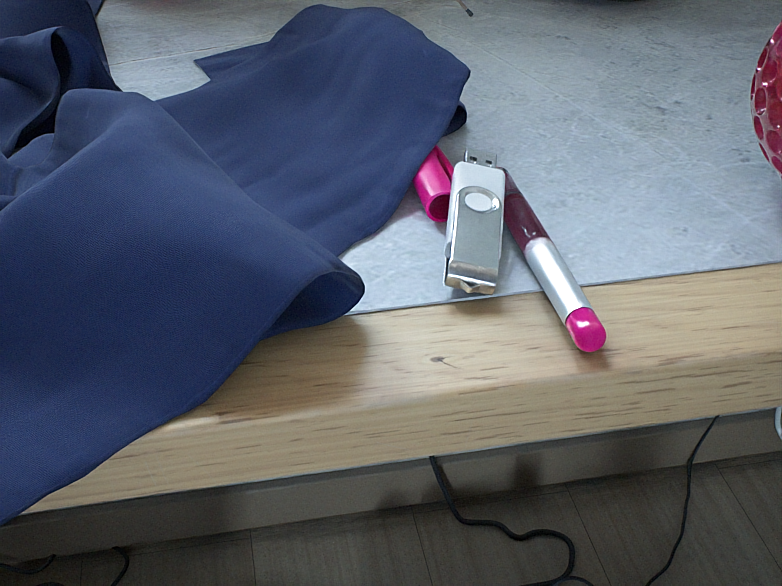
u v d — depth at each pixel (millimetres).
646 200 403
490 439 328
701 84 490
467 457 1269
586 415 329
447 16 568
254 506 1244
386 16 463
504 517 1270
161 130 355
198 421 307
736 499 1286
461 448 328
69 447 297
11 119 438
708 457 1336
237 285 310
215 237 316
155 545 1245
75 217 322
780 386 338
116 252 318
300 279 310
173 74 512
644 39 536
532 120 462
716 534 1241
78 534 1219
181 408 308
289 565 1216
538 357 328
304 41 514
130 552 1237
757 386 336
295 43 516
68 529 1212
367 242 383
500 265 369
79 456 294
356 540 1245
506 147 442
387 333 340
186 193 327
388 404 313
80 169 330
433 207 399
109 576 1208
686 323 341
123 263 317
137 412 307
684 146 439
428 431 321
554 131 453
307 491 1246
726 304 349
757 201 401
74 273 318
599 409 329
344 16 510
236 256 313
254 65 507
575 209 399
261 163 428
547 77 500
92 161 332
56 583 1195
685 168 424
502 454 1272
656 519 1262
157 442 305
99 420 304
